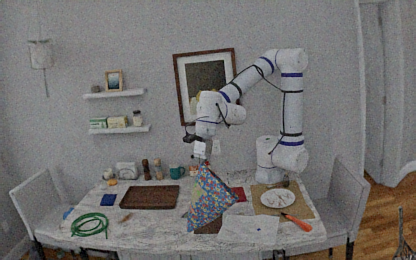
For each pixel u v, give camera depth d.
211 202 1.103
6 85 2.084
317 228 1.128
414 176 2.468
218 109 1.201
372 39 2.681
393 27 2.379
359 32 1.948
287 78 1.547
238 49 1.857
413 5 2.512
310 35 1.797
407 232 1.683
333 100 1.812
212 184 1.113
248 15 1.837
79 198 2.066
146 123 1.957
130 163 1.924
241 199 1.512
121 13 1.933
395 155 2.416
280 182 1.633
